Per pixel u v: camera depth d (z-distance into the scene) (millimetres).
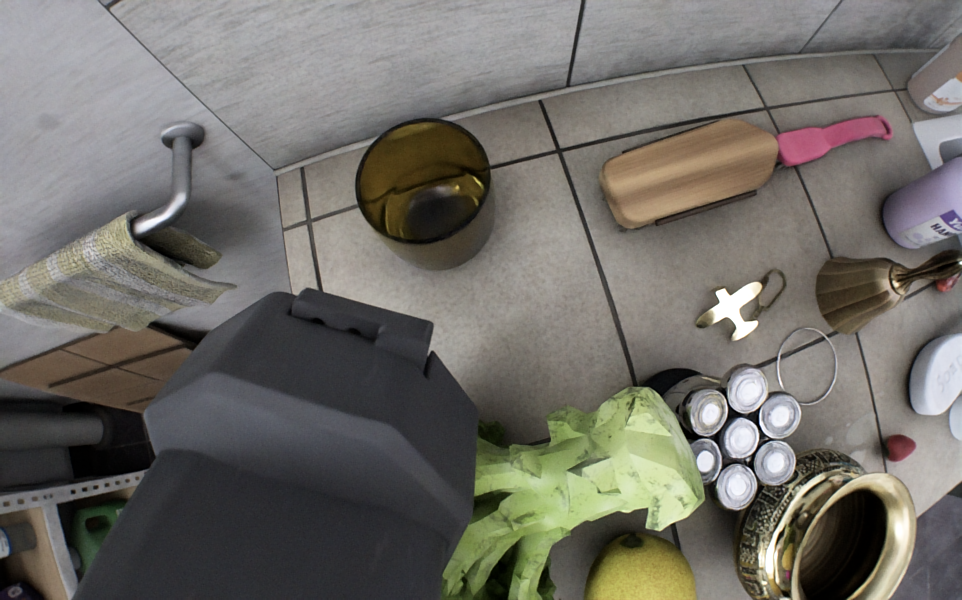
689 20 284
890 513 185
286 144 309
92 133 219
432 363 73
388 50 251
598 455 167
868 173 325
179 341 664
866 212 317
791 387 291
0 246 266
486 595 204
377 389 59
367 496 59
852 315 278
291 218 331
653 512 157
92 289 283
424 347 66
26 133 185
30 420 812
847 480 209
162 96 222
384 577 51
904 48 353
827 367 292
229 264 504
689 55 329
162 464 54
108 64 179
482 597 199
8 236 261
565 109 342
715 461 193
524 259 318
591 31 279
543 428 293
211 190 342
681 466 156
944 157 407
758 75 347
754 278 309
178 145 253
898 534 179
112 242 237
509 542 197
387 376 62
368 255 322
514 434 293
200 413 52
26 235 274
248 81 234
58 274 239
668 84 345
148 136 248
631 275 313
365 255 322
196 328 720
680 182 283
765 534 212
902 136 333
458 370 303
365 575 50
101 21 152
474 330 309
